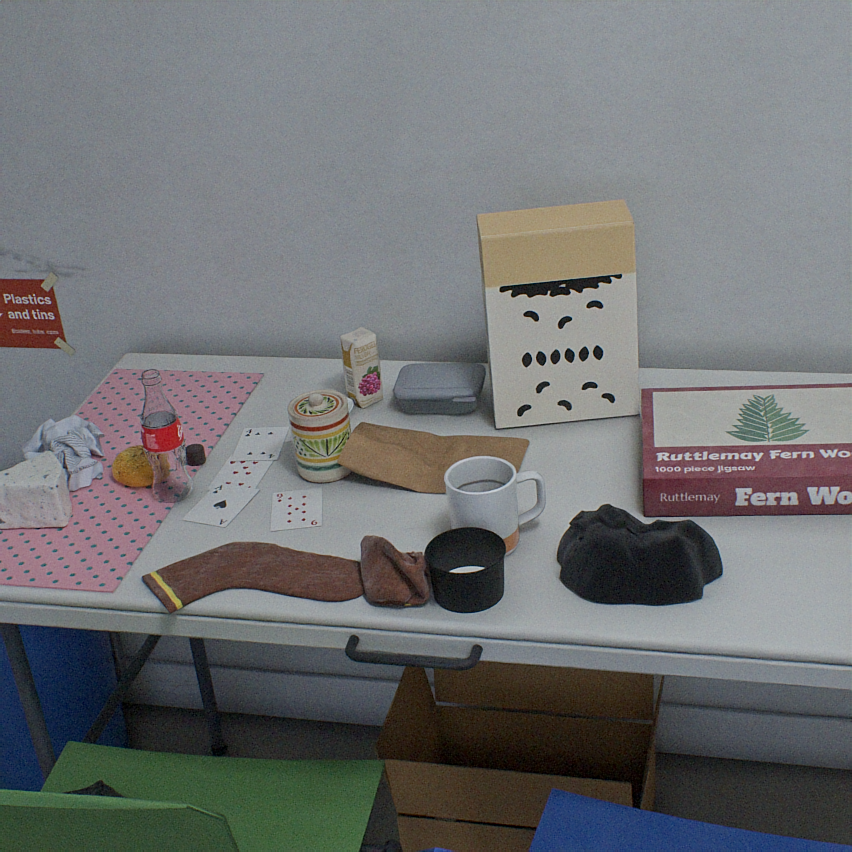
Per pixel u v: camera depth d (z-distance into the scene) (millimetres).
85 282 2284
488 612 1624
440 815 2163
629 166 1986
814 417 1812
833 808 2327
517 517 1708
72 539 1825
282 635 1676
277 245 2173
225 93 2071
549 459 1890
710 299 2054
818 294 2013
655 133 1955
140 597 1709
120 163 2166
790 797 2356
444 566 1678
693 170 1968
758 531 1710
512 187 2040
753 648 1534
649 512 1750
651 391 1906
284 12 1991
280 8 1990
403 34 1968
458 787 2109
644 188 1996
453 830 2174
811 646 1524
